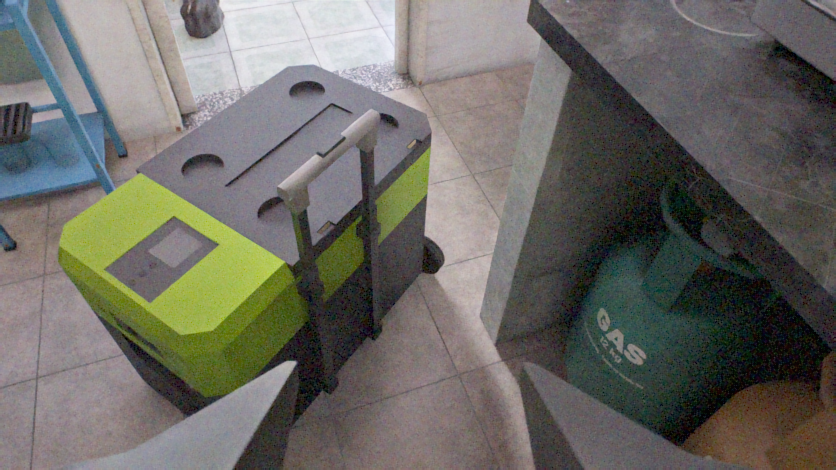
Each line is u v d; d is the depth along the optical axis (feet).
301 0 7.928
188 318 2.751
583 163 3.108
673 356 3.039
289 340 3.333
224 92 6.517
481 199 5.502
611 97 2.241
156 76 5.495
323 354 3.600
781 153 1.928
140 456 0.275
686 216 3.339
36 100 5.311
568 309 4.422
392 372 4.302
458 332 4.539
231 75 6.738
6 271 4.831
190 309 2.784
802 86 2.185
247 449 0.288
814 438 2.271
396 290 4.528
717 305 3.020
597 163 3.151
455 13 6.140
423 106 6.431
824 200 1.787
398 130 3.701
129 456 0.275
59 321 4.527
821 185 1.831
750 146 1.949
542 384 0.370
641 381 3.295
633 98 2.120
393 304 4.621
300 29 7.435
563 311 4.418
